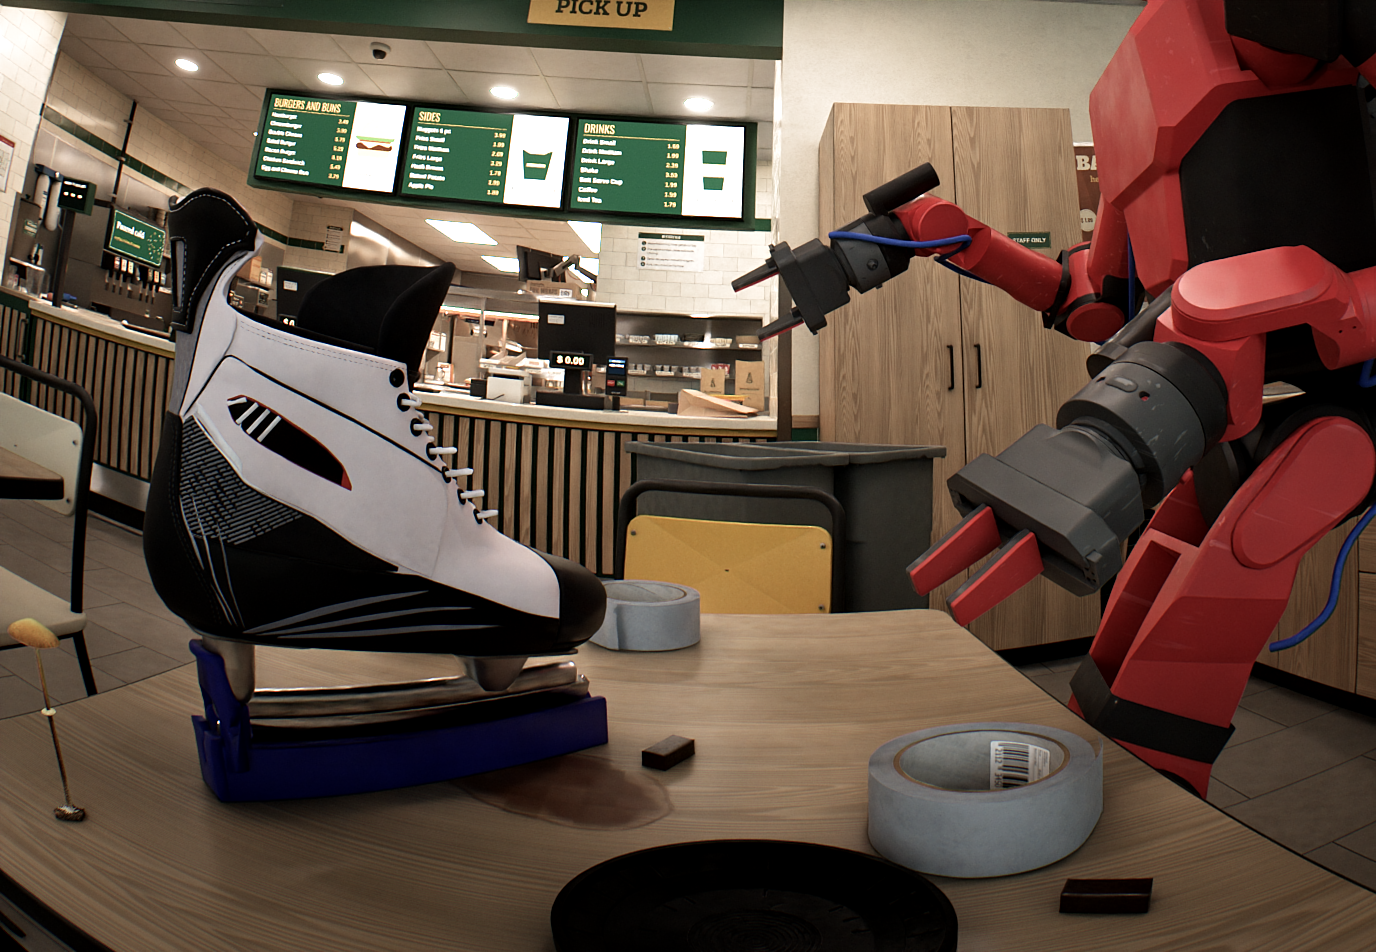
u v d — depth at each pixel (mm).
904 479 1621
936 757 325
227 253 286
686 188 5154
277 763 216
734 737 407
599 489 2788
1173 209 650
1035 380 2651
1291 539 499
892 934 180
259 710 229
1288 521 506
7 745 114
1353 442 527
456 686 323
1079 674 563
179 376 271
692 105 5161
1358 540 1481
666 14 3647
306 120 4941
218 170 6840
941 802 255
